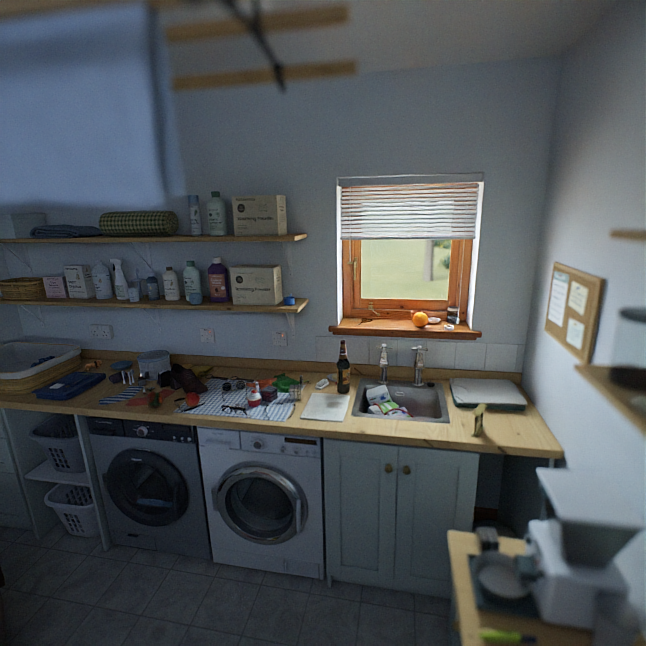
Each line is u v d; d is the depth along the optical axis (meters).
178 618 1.825
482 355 2.071
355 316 2.333
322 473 1.833
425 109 1.813
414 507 1.713
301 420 1.757
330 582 1.944
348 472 1.729
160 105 0.662
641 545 1.018
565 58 1.632
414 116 1.830
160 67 0.644
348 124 1.895
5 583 2.018
